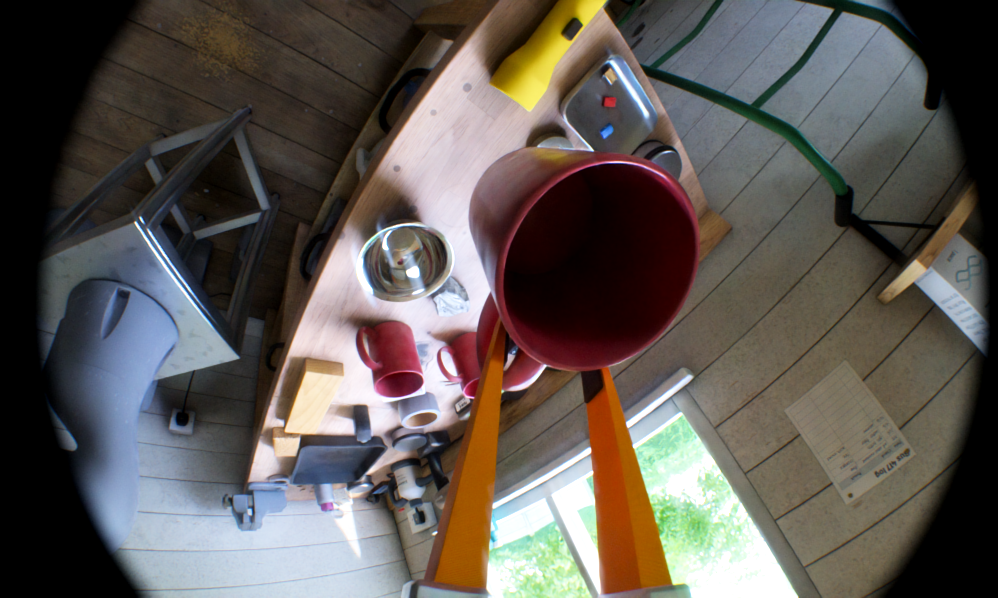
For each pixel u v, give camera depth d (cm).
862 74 41.1
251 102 77.3
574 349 13.2
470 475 7.8
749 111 43.0
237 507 65.6
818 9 48.2
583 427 73.4
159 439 70.1
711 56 70.6
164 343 41.8
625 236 16.1
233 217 89.7
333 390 51.7
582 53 31.3
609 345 13.3
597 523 9.4
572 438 74.5
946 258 23.0
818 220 47.4
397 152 32.3
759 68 60.0
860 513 30.3
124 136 59.3
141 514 51.8
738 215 59.8
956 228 19.7
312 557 82.7
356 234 37.1
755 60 60.9
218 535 66.0
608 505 9.3
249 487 70.8
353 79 88.3
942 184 29.5
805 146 36.8
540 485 76.7
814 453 39.1
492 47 27.8
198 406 88.6
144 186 72.8
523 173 11.0
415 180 35.5
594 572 60.9
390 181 34.3
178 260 41.7
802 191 50.4
